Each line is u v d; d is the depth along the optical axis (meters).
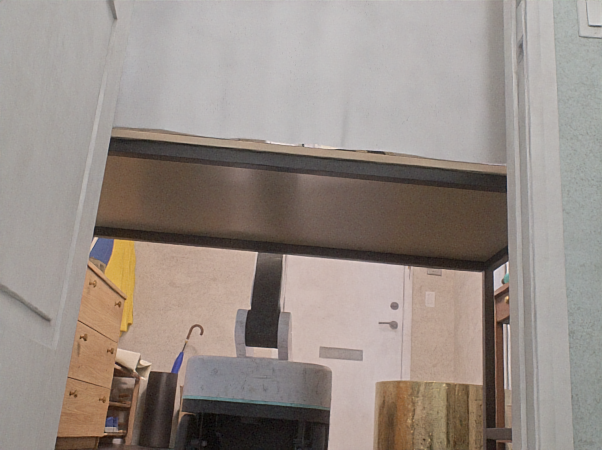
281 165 1.631
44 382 1.017
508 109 1.430
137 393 4.500
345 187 1.823
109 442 4.493
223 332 4.750
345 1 1.755
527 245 1.277
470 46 1.746
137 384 4.518
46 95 0.879
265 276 2.428
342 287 4.876
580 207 1.292
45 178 0.915
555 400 1.167
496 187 1.647
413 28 1.737
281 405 2.172
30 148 0.837
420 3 1.763
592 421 1.170
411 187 1.784
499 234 2.107
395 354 4.739
